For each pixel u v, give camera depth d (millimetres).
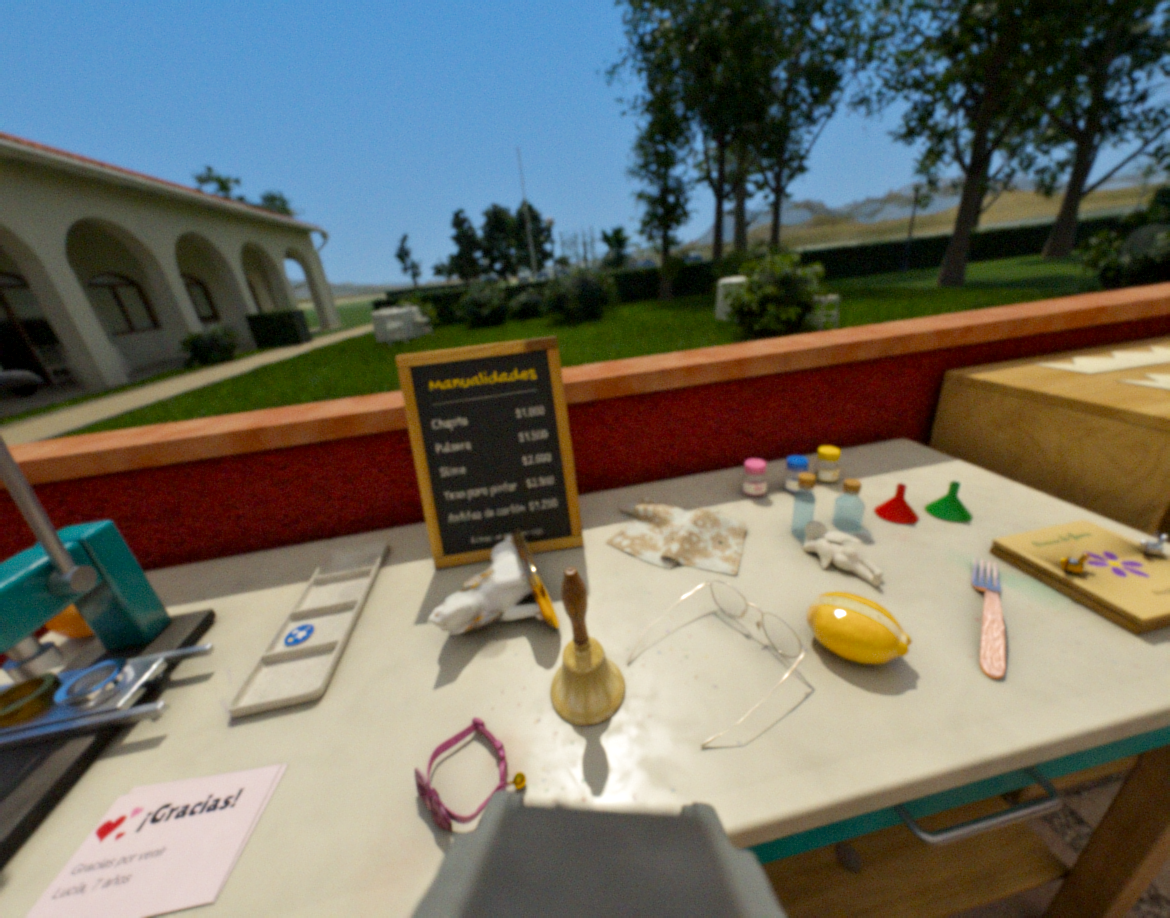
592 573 631
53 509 721
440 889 93
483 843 108
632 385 803
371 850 344
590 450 850
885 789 348
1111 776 960
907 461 844
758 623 514
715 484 839
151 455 705
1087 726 373
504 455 665
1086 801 924
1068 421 708
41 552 472
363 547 742
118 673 479
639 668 474
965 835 409
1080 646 443
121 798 401
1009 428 797
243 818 374
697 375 818
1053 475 740
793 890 713
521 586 553
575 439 836
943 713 396
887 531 649
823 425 922
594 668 420
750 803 347
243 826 368
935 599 519
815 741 385
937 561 579
